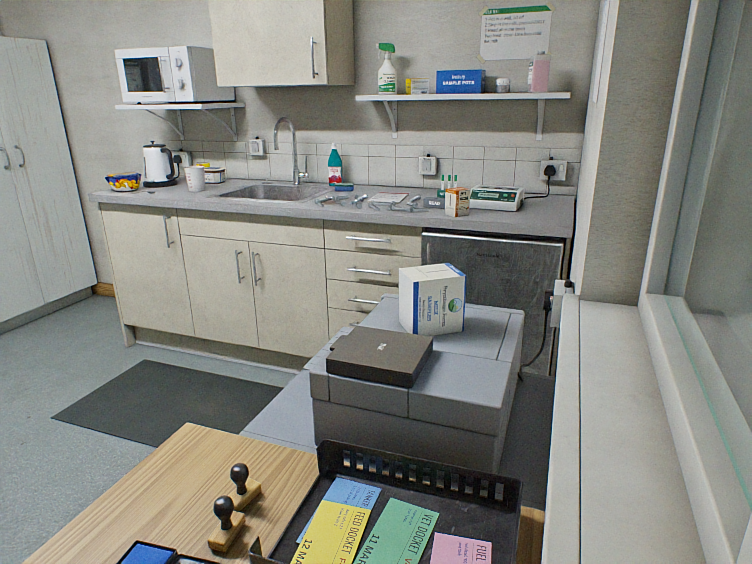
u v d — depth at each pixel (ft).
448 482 2.790
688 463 1.696
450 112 8.186
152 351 9.656
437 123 8.315
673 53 2.633
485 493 2.982
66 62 10.569
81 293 12.132
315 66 7.609
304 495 2.855
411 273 3.584
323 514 2.694
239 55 7.982
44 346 9.917
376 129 8.707
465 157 8.317
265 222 7.777
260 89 9.225
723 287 4.670
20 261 10.442
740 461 1.586
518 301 6.634
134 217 8.681
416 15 7.896
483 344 3.481
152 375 8.795
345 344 3.284
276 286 8.096
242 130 9.628
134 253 8.954
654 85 2.706
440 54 7.956
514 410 3.750
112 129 10.713
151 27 9.600
